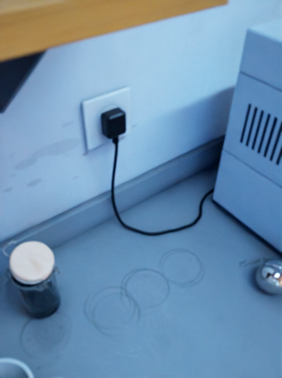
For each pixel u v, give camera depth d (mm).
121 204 684
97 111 533
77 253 629
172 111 653
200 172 796
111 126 534
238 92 547
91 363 493
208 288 581
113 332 525
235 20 622
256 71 505
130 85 558
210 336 523
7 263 583
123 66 529
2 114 455
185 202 726
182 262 618
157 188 729
